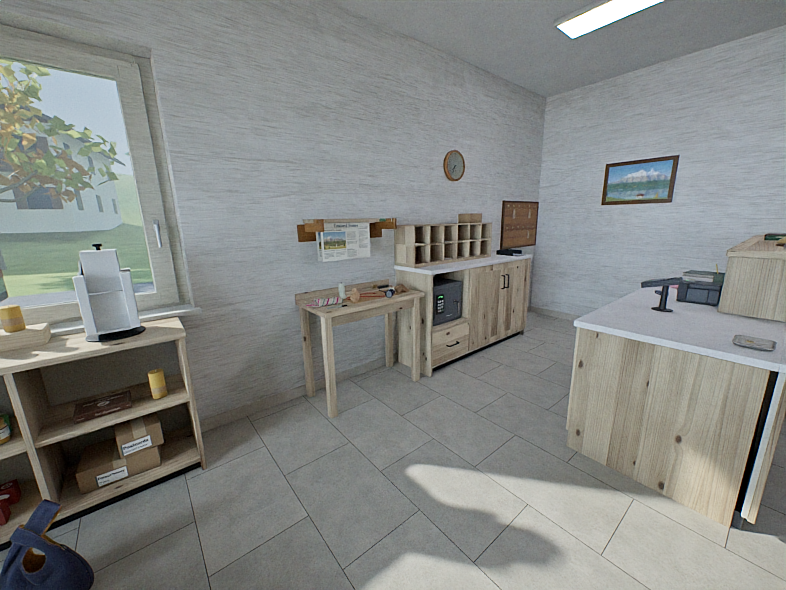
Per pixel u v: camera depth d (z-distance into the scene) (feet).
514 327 11.160
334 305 7.003
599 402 5.466
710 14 7.657
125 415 4.855
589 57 9.615
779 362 3.854
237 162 6.302
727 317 5.554
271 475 5.488
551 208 13.313
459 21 7.729
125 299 4.810
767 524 4.448
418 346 8.406
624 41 8.769
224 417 6.890
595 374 5.446
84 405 4.932
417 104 8.835
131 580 3.910
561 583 3.784
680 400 4.605
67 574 3.582
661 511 4.675
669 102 10.035
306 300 7.499
